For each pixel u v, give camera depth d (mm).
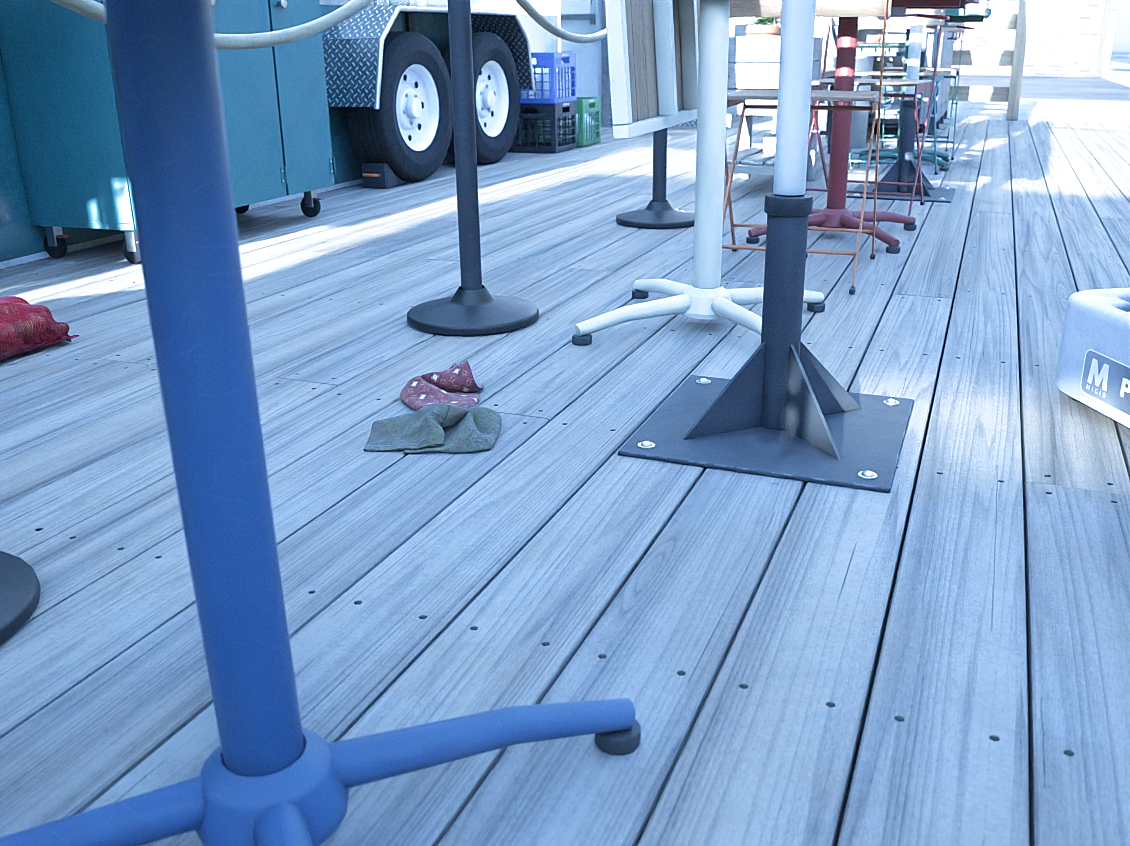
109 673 1011
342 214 3798
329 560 1234
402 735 804
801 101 1436
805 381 1533
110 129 2795
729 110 3983
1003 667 1000
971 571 1184
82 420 1716
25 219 3026
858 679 987
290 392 1840
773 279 1528
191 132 581
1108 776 844
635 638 1063
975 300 2419
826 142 6216
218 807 726
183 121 576
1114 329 1557
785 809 820
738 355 2014
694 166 5095
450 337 2167
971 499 1370
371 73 4167
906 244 3094
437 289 2597
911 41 3906
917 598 1129
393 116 4349
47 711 951
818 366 1626
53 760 884
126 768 877
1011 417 1665
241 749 725
